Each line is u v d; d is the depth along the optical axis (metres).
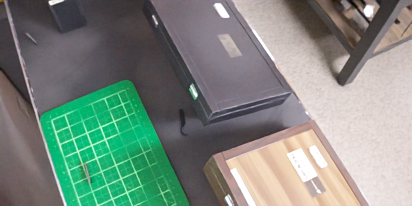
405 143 2.207
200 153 0.634
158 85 0.692
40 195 1.499
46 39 0.735
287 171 0.544
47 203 1.550
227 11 0.716
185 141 0.644
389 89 2.378
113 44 0.732
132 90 0.683
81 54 0.720
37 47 0.726
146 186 0.603
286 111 0.674
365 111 2.300
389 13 1.727
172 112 0.668
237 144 0.643
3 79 1.662
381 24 1.808
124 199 0.593
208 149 0.638
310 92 2.352
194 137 0.647
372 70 2.441
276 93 0.631
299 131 0.593
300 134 0.592
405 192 2.068
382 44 2.120
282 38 2.538
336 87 2.374
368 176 2.109
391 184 2.089
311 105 2.311
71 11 0.703
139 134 0.644
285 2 2.688
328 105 2.313
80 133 0.642
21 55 0.722
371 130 2.242
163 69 0.708
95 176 0.609
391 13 1.714
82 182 0.603
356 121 2.268
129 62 0.714
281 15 2.630
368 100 2.337
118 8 0.774
